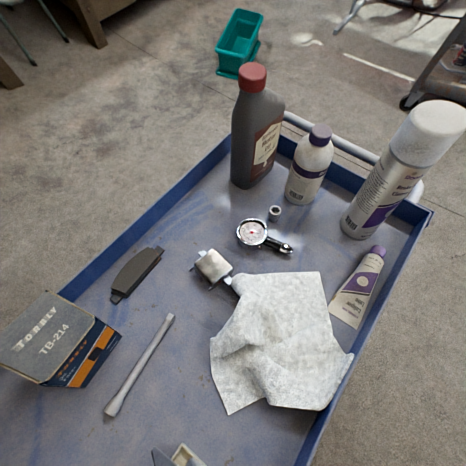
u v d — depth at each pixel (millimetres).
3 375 443
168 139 1825
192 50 2253
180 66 2160
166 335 475
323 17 2517
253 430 421
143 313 489
